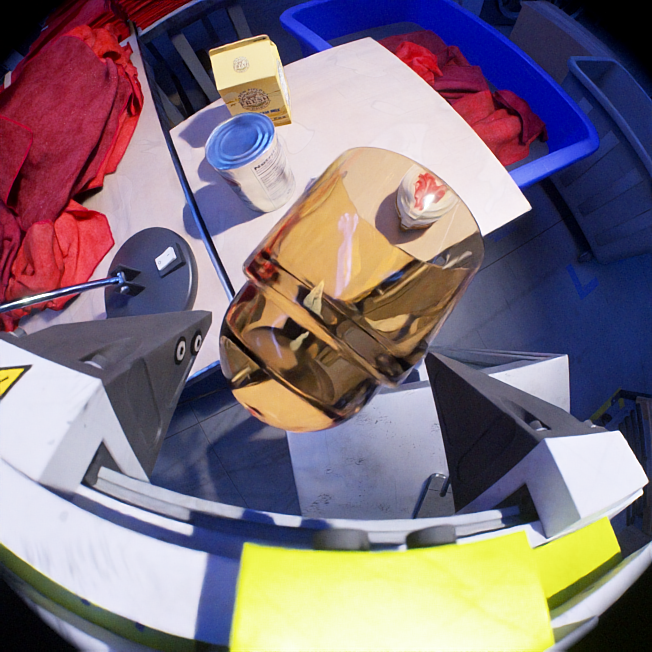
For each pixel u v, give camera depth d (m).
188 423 1.314
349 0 0.613
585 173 0.802
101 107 0.317
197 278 0.367
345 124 0.367
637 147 0.460
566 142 0.583
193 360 0.088
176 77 1.539
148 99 0.427
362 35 0.741
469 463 0.070
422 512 0.274
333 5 0.623
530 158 0.643
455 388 0.086
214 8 0.554
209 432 1.298
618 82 0.535
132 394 0.050
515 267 1.183
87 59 0.277
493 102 0.584
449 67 0.633
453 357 0.661
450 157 0.345
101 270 0.400
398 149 0.355
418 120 0.355
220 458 1.283
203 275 0.373
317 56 0.385
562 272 1.147
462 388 0.082
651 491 0.716
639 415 0.729
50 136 0.273
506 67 0.592
